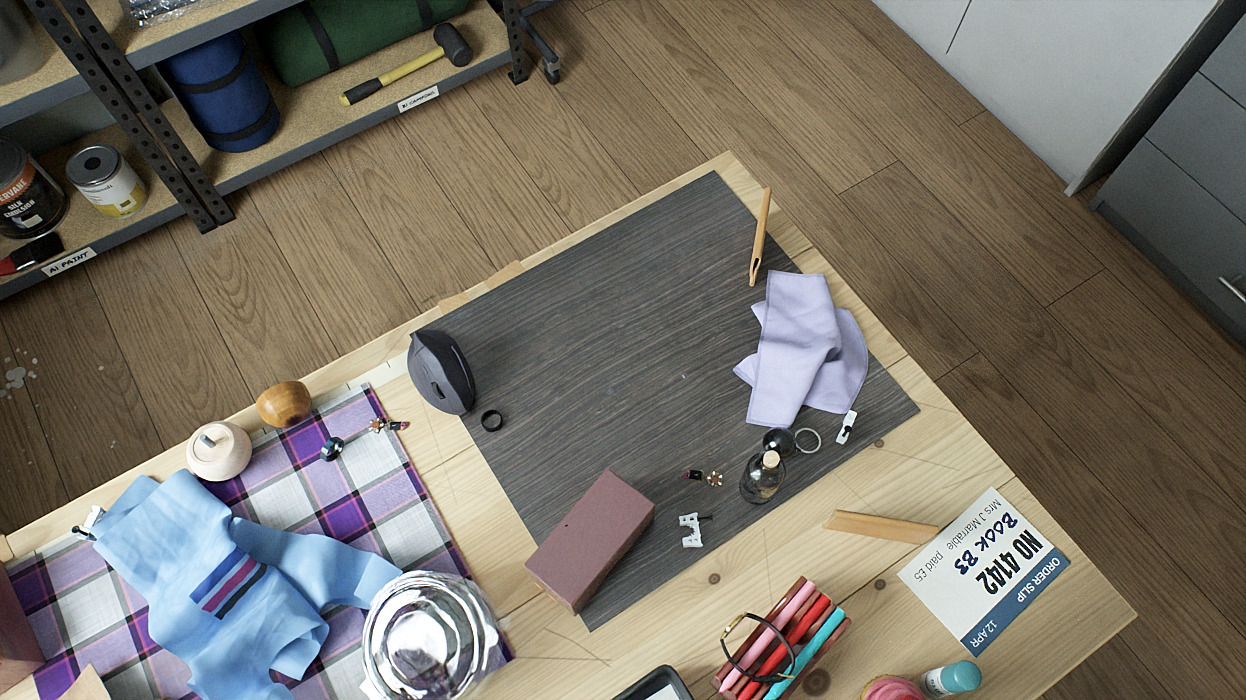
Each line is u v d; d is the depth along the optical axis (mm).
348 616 866
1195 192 1726
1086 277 1923
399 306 1878
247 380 1799
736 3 2288
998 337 1856
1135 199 1856
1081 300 1897
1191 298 1898
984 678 848
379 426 955
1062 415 1777
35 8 1384
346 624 863
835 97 2148
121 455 1725
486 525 911
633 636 863
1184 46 1593
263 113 1849
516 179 2030
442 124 2101
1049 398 1794
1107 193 1911
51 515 912
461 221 1977
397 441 948
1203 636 1587
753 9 2279
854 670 851
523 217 1983
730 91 2154
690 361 995
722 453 947
